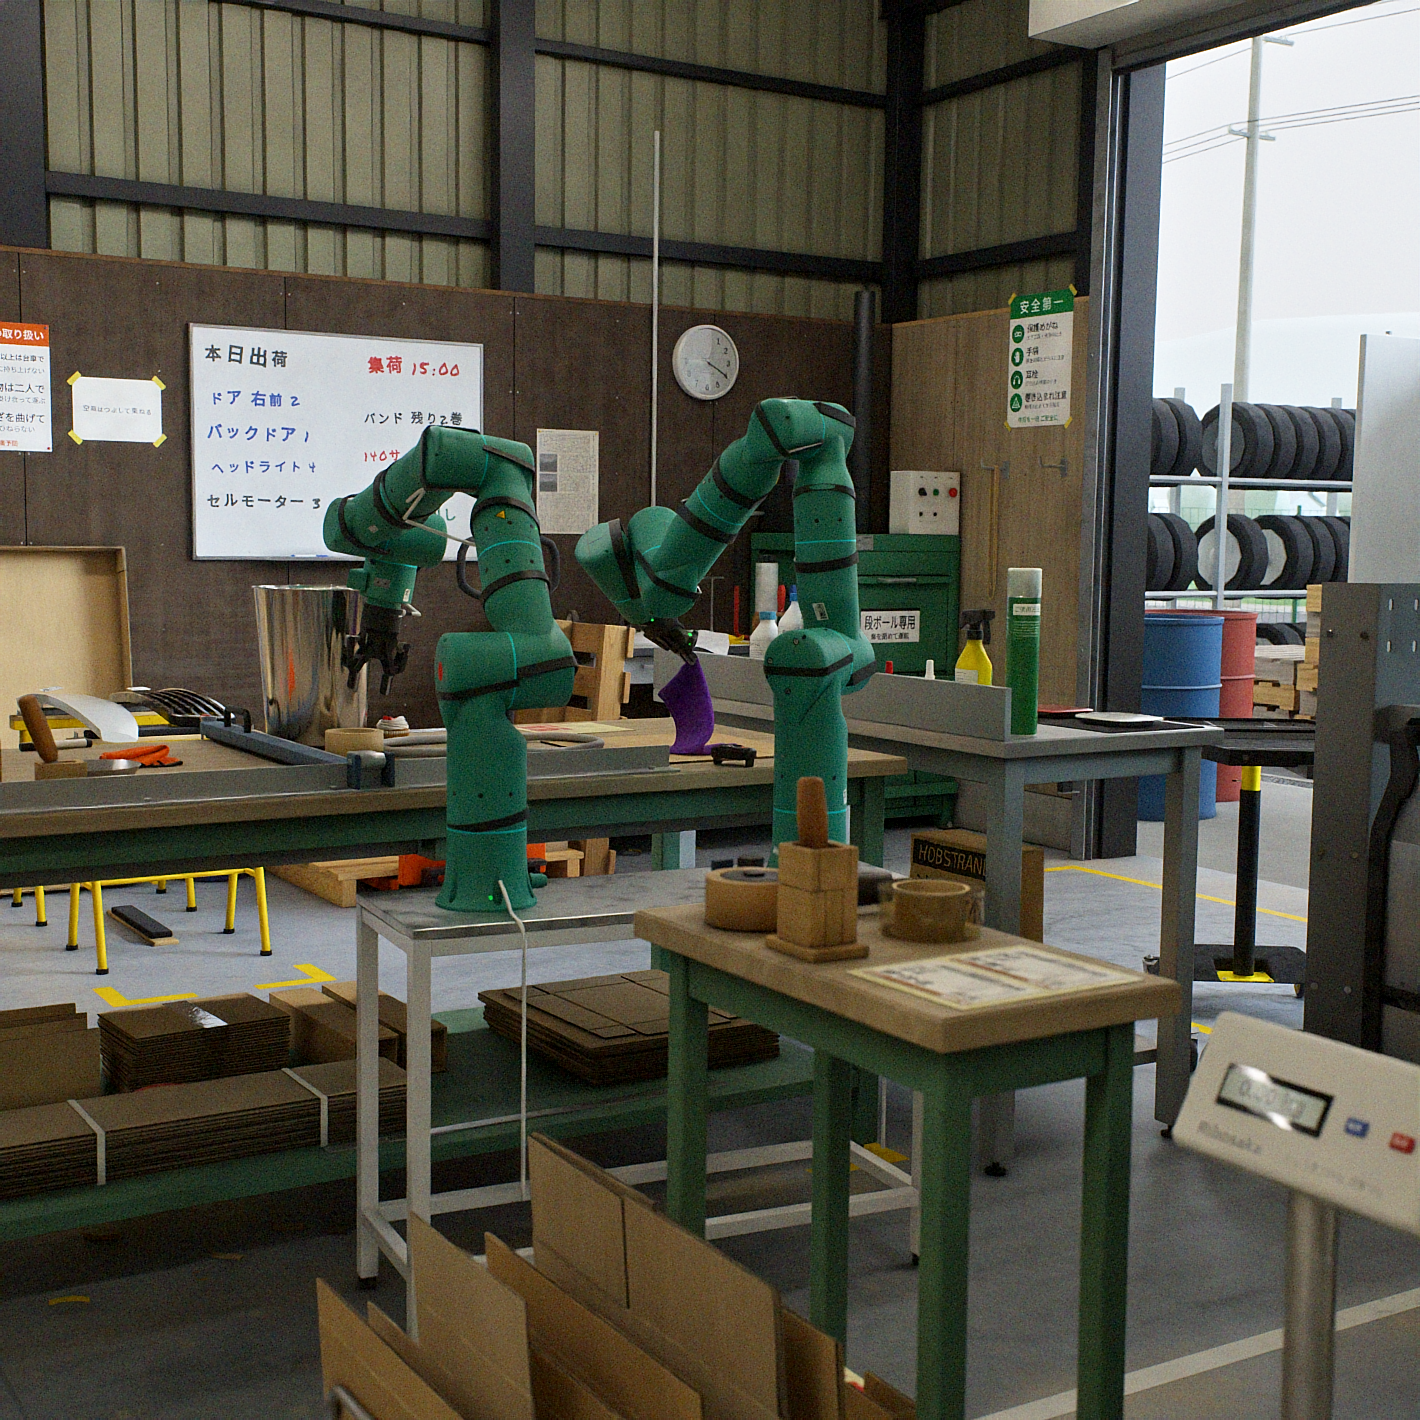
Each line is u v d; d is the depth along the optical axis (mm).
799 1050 3854
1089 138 7173
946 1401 1774
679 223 7796
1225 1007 4988
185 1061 3510
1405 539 6821
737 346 7819
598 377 7492
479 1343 1764
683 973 2134
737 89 7885
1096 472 7052
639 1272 1865
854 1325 2959
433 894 3023
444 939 2778
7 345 6323
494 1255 2018
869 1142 3738
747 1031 3755
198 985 5081
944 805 7954
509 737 2894
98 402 6492
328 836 3099
